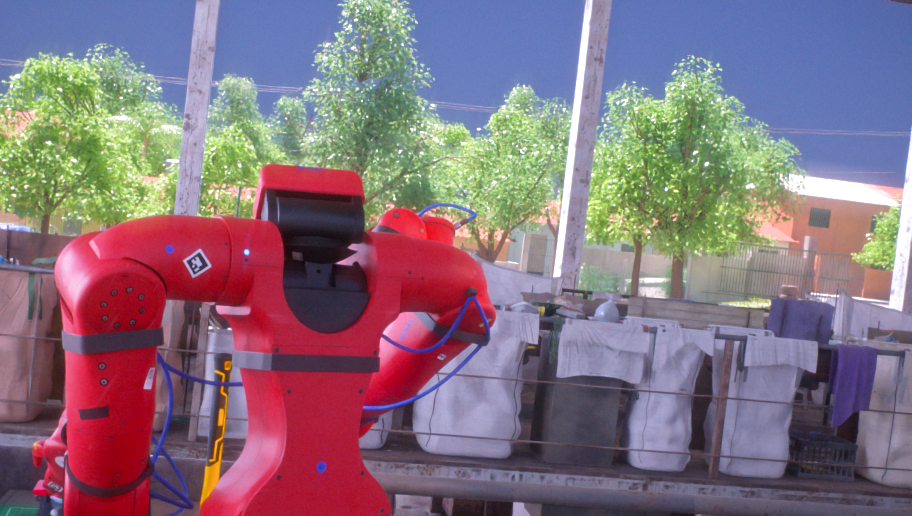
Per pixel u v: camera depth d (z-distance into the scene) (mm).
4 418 6439
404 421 7433
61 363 7029
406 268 1242
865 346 7256
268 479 1131
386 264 1226
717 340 7564
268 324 1136
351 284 1221
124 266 1046
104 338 1055
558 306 9046
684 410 7221
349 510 1188
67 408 1102
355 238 1226
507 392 6962
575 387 7068
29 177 35847
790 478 7424
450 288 1288
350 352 1194
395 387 1390
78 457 1114
